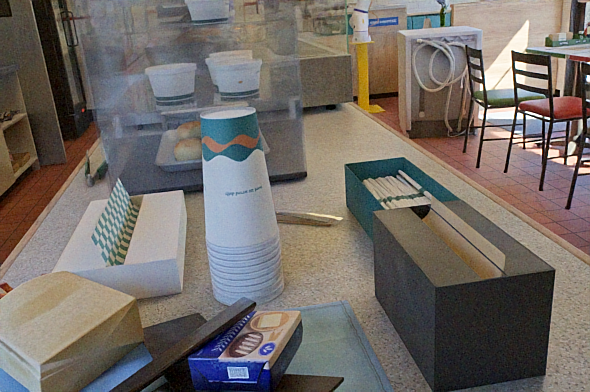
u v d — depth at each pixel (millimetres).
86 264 692
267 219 644
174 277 698
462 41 4482
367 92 5997
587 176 3582
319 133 1459
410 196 839
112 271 683
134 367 566
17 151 4715
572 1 5222
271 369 451
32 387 515
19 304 544
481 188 979
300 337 533
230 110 651
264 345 472
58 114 5654
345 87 1683
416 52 4511
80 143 5643
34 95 4676
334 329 603
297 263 760
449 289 461
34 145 4724
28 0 4432
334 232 849
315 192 1027
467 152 4293
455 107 4670
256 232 636
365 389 508
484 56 5415
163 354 524
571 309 605
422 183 865
